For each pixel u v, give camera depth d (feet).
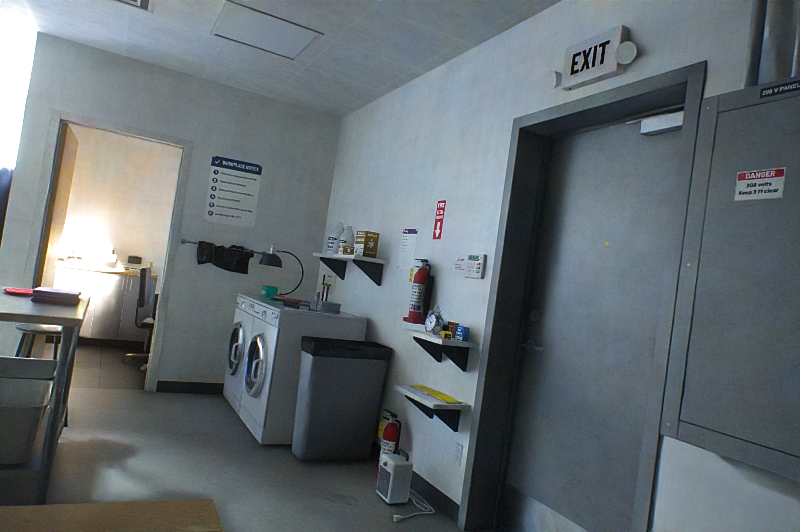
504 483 9.699
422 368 11.367
